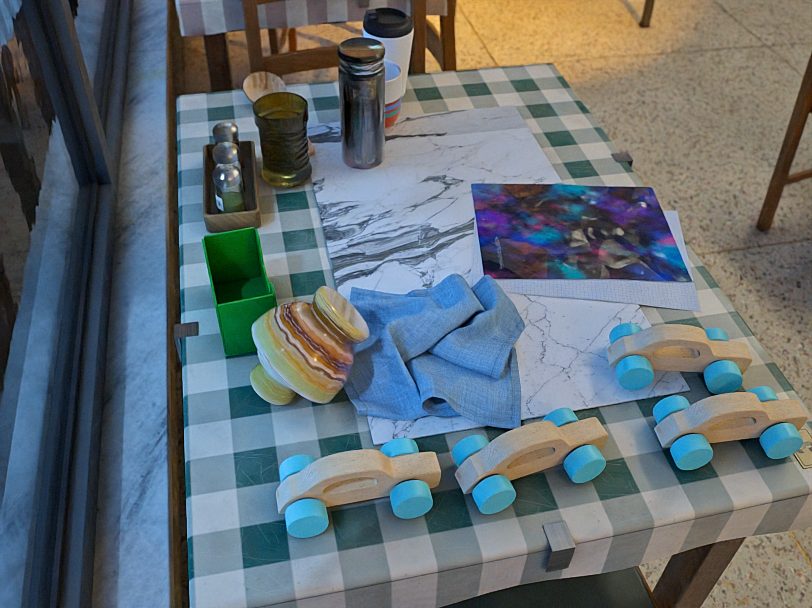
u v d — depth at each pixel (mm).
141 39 2043
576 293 1008
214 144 1190
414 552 748
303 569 732
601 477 813
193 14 1662
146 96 1830
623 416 872
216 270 987
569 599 1023
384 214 1120
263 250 1062
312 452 828
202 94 1359
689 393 898
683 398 843
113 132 1623
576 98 1379
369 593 739
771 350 1988
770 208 2269
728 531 829
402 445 788
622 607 1016
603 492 800
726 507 793
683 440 805
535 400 882
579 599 1023
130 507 1049
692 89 2963
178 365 1906
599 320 976
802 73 3089
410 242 1076
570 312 985
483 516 777
